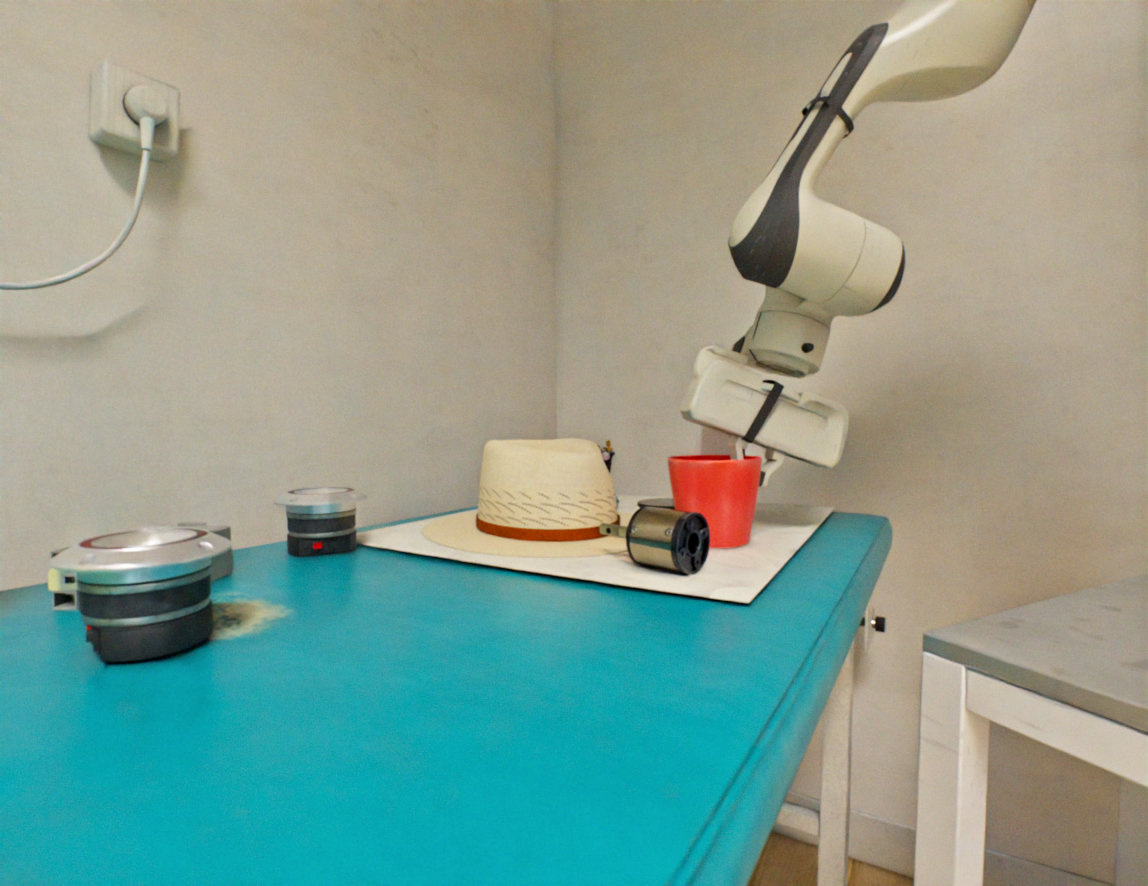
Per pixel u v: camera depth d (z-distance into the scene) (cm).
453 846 19.5
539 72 132.7
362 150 92.2
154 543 38.7
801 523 78.9
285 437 81.6
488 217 118.0
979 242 92.7
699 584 50.4
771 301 68.3
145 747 25.0
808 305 65.4
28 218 57.2
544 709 29.4
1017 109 89.4
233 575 54.6
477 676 33.4
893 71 52.2
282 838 19.6
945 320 95.6
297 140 82.7
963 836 44.8
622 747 25.9
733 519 63.4
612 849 19.6
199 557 35.2
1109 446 84.0
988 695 42.9
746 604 45.9
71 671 32.5
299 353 83.4
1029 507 89.5
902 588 99.5
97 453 62.5
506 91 122.6
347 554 63.9
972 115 92.8
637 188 126.5
